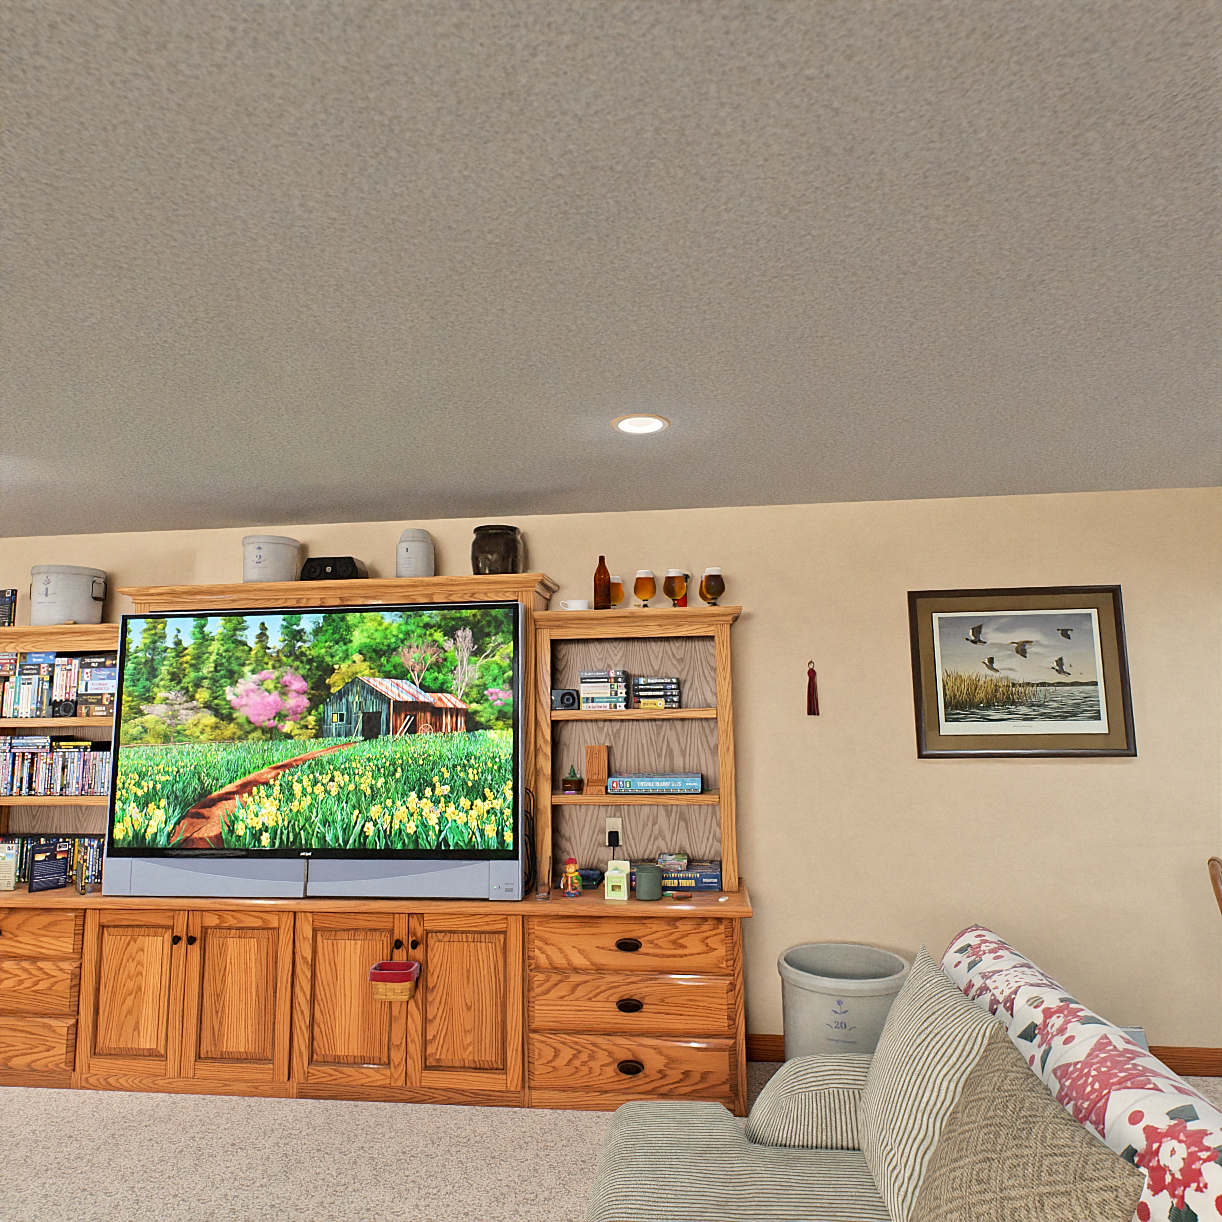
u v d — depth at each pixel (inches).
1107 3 41.29
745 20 41.99
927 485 131.26
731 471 121.93
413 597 135.01
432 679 126.01
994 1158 44.97
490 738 123.78
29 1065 125.22
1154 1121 42.97
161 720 130.32
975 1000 66.24
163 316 72.19
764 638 139.92
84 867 129.16
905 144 51.44
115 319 72.60
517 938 119.05
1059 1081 51.40
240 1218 92.12
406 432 102.94
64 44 42.88
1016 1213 41.82
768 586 140.98
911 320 74.96
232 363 82.03
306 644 129.13
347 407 94.25
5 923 128.48
